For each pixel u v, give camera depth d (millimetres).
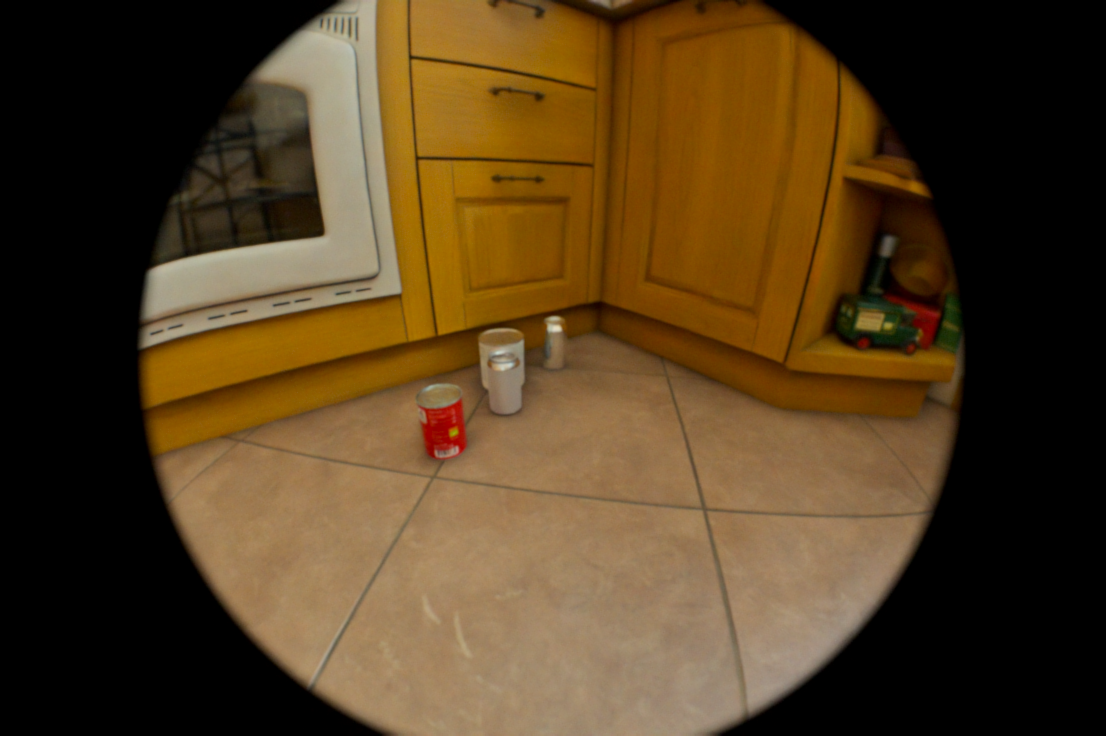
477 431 676
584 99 795
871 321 636
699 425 698
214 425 617
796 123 544
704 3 559
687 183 748
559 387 829
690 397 794
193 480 515
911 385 676
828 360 642
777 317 666
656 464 597
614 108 842
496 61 652
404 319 738
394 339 739
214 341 542
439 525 481
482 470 582
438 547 449
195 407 586
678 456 616
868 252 776
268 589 371
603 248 995
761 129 595
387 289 676
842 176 515
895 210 742
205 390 554
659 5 667
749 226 667
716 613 368
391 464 589
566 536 469
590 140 846
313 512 487
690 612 372
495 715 280
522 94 709
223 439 622
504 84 679
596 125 841
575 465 595
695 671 313
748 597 383
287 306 581
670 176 776
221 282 490
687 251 793
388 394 794
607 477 570
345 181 549
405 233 678
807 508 499
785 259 627
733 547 447
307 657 306
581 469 586
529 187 798
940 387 749
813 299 604
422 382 845
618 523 489
